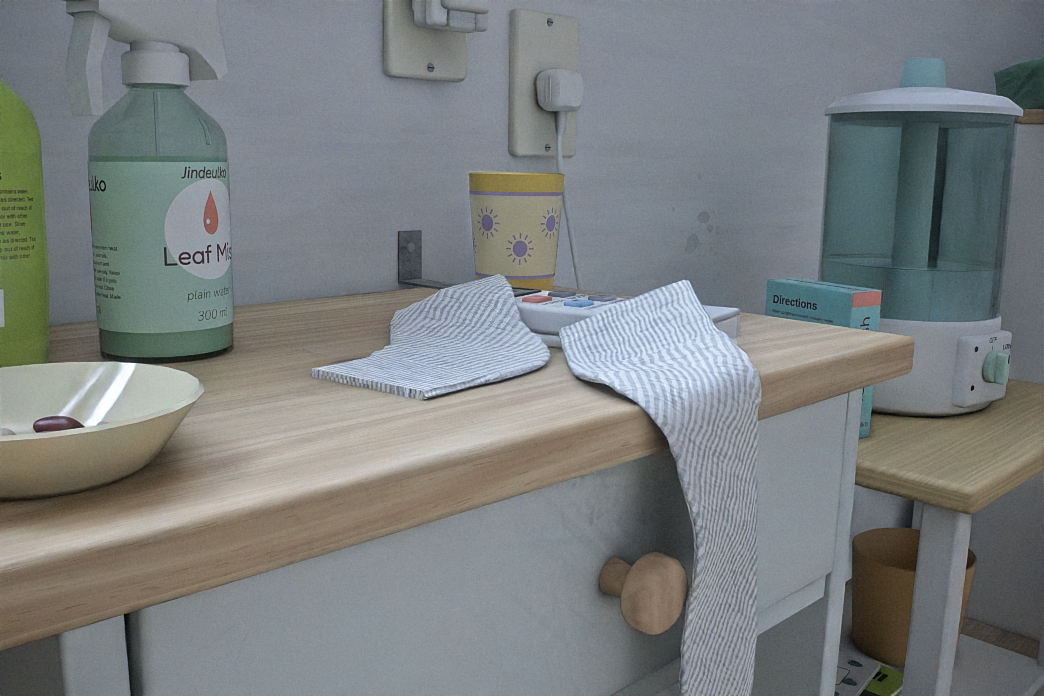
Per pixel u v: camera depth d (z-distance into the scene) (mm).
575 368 424
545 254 664
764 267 1096
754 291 1089
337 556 304
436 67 726
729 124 1010
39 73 542
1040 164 1258
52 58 546
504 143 796
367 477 287
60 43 547
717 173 1008
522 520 361
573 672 395
